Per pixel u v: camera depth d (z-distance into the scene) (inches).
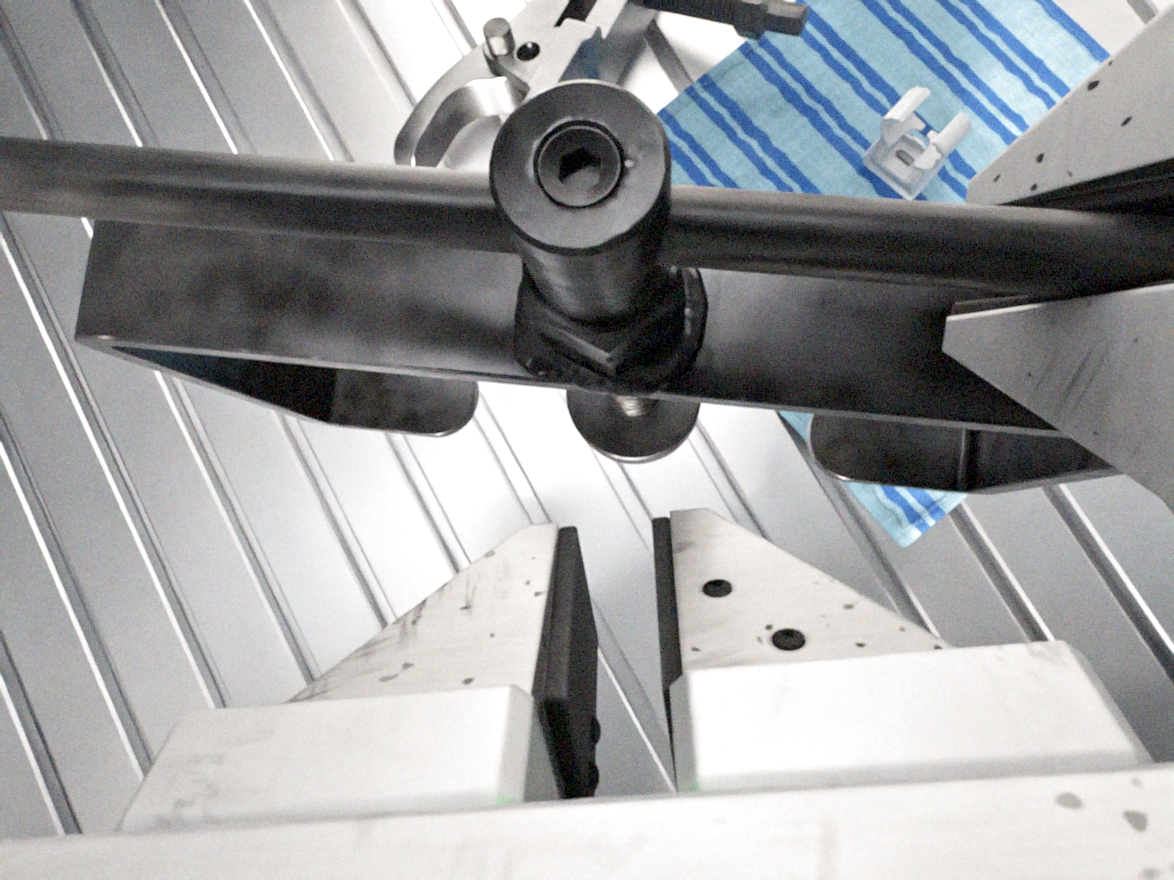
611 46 16.73
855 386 4.87
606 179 3.19
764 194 3.53
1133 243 3.31
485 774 2.22
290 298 5.32
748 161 17.59
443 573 16.65
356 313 5.26
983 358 3.76
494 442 17.49
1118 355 3.25
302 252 5.35
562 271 3.37
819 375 4.91
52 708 16.70
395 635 3.06
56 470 17.49
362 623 16.59
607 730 15.97
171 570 17.48
